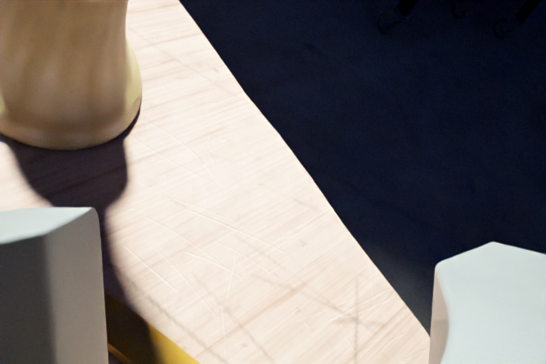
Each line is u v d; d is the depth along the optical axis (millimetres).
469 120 2143
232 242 267
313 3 2092
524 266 76
